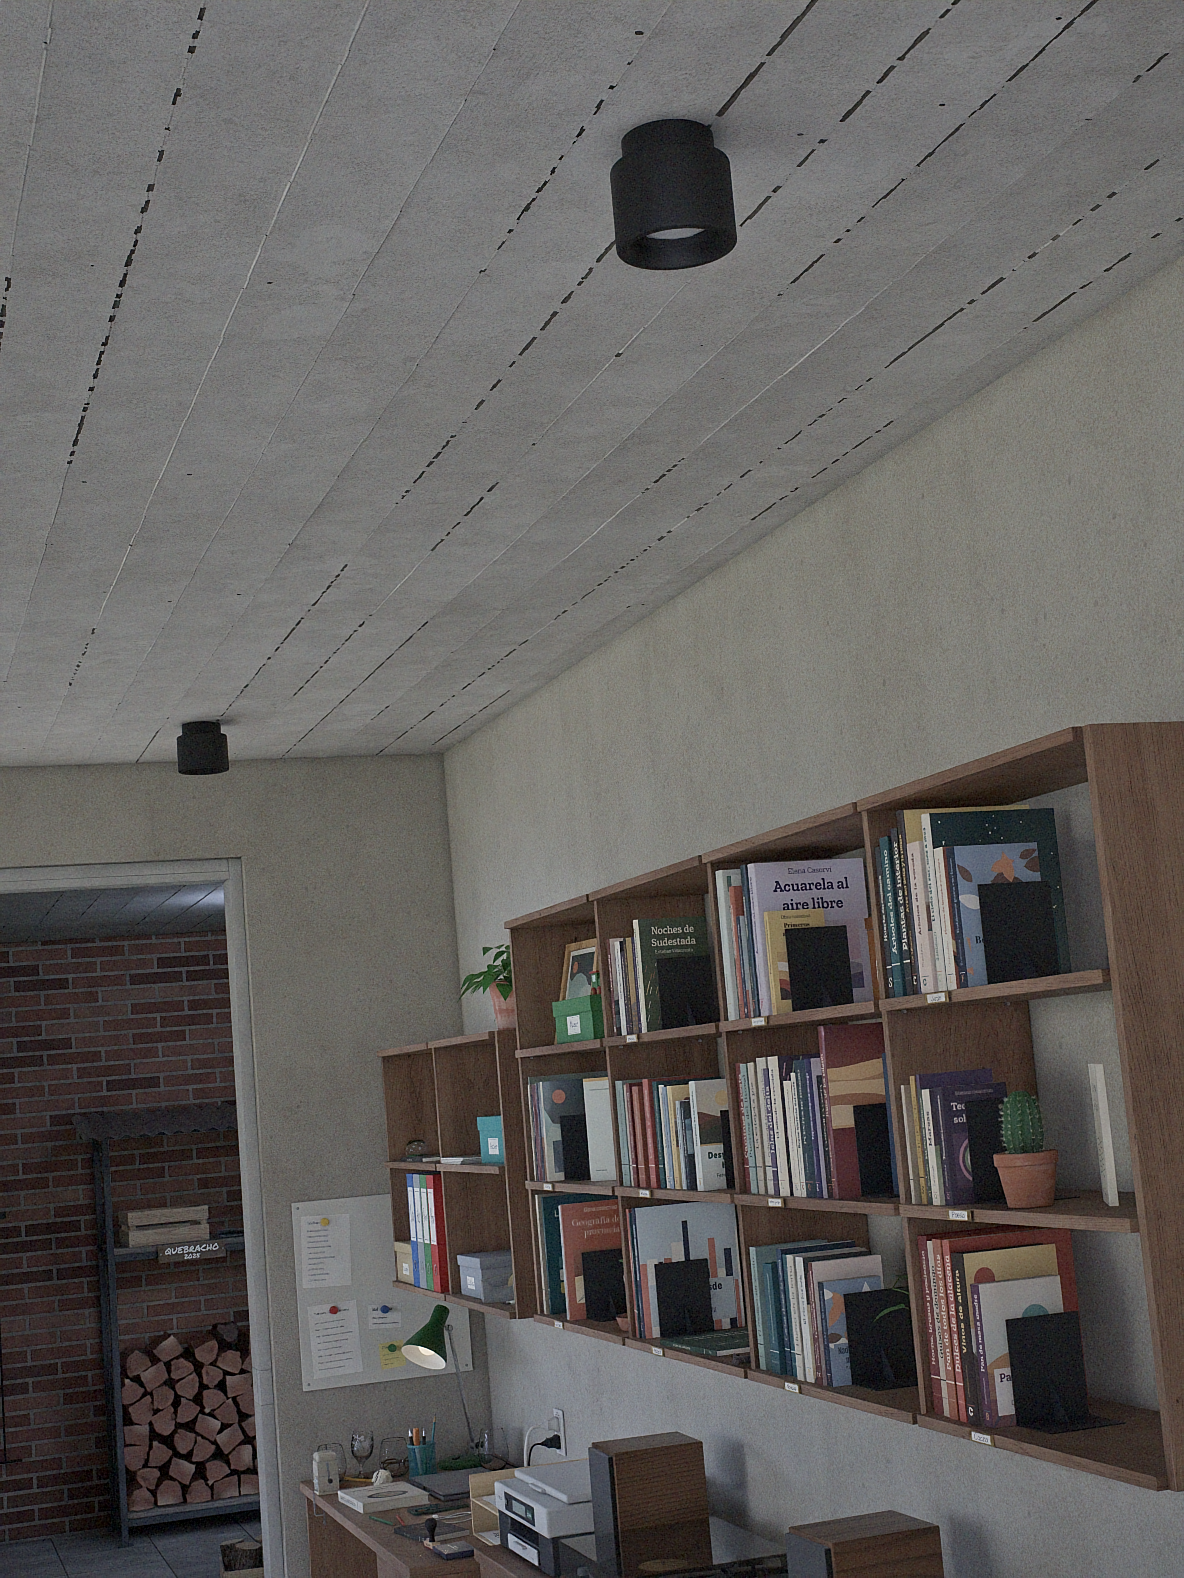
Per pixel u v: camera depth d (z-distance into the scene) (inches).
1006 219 110.98
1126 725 110.81
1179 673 119.66
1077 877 130.43
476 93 92.00
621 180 96.32
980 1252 125.63
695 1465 181.91
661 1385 202.91
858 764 158.39
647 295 117.52
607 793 211.60
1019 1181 119.47
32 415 128.97
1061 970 129.02
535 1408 242.17
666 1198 169.82
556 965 210.71
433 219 104.90
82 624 184.02
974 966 124.55
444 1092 234.62
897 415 143.12
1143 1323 125.33
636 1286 179.68
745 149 99.90
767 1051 159.08
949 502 143.93
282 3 83.19
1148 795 110.59
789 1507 175.25
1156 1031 108.65
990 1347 123.59
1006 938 125.17
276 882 261.37
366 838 265.66
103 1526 388.85
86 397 126.39
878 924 133.90
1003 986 118.42
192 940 409.75
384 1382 256.34
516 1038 211.93
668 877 168.86
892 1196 138.14
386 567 173.10
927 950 128.02
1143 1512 126.03
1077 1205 118.86
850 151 101.01
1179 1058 108.82
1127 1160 126.33
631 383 132.16
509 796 243.43
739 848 152.83
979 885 125.15
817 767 165.16
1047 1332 124.50
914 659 149.46
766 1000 151.50
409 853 267.07
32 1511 385.53
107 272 108.04
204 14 83.43
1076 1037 131.18
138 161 95.79
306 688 220.37
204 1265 401.38
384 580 177.37
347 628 194.14
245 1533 375.42
